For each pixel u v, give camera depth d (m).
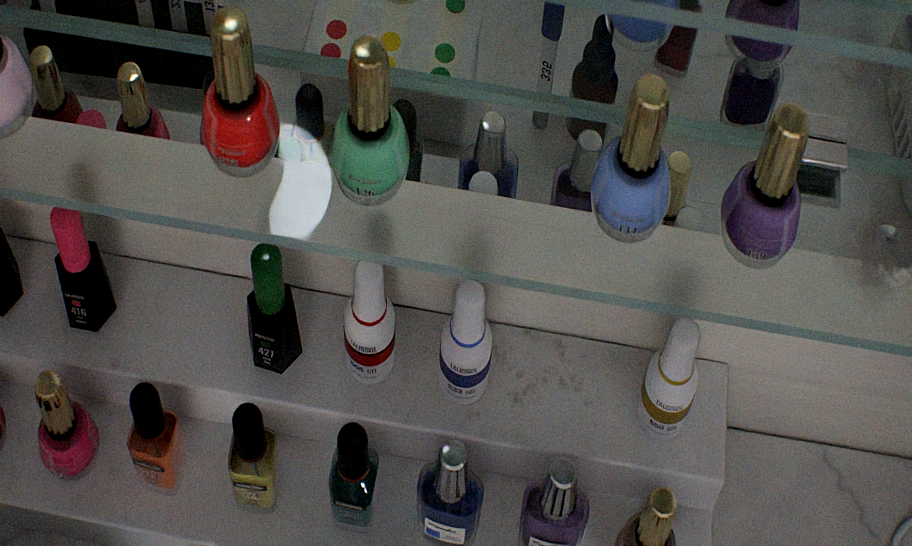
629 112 0.579
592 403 0.804
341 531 0.801
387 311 0.771
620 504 0.816
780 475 0.861
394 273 0.804
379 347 0.774
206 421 0.827
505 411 0.800
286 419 0.809
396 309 0.826
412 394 0.802
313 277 0.821
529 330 0.823
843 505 0.854
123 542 0.813
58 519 0.803
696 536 0.809
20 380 0.827
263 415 0.810
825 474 0.862
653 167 0.599
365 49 0.574
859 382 0.816
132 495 0.805
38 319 0.812
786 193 0.594
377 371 0.793
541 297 0.800
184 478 0.811
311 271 0.816
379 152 0.606
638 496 0.814
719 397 0.809
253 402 0.800
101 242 0.828
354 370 0.796
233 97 0.602
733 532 0.843
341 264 0.806
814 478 0.861
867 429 0.854
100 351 0.805
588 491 0.818
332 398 0.799
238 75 0.591
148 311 0.818
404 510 0.808
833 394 0.830
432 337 0.819
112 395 0.822
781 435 0.876
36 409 0.826
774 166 0.580
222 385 0.799
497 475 0.821
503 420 0.797
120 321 0.814
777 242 0.607
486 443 0.793
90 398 0.830
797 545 0.841
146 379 0.800
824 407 0.843
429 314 0.825
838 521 0.849
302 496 0.809
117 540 0.812
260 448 0.758
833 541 0.843
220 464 0.816
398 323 0.822
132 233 0.815
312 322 0.820
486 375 0.789
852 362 0.801
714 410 0.805
